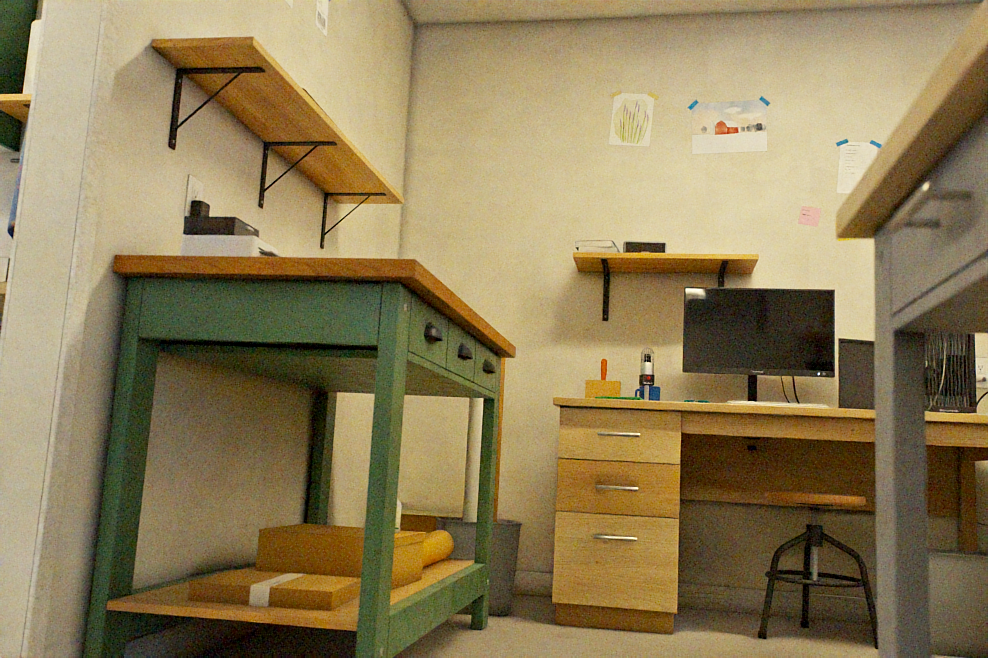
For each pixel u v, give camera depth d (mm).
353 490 3426
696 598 3497
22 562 1683
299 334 1840
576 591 2929
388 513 1782
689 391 3630
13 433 1727
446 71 4023
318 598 1835
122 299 1931
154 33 2026
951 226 882
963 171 852
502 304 3817
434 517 3380
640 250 3547
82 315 1781
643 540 2917
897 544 1063
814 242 3634
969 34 724
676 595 2874
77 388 1791
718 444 3502
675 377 3647
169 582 2105
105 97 1837
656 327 3691
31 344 1749
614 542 2931
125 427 1874
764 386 3583
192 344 1975
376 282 1828
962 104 795
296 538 2193
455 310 2141
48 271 1767
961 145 860
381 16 3609
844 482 3403
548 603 3422
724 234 3701
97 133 1814
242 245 1922
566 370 3728
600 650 2594
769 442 3471
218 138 2324
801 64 3753
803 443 3449
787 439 3461
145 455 1943
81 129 1803
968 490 3308
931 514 3335
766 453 3466
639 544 2917
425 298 2000
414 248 3923
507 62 3979
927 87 834
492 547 3099
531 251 3830
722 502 3544
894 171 972
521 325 3789
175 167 2125
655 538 2911
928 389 3032
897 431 1082
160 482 2098
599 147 3848
